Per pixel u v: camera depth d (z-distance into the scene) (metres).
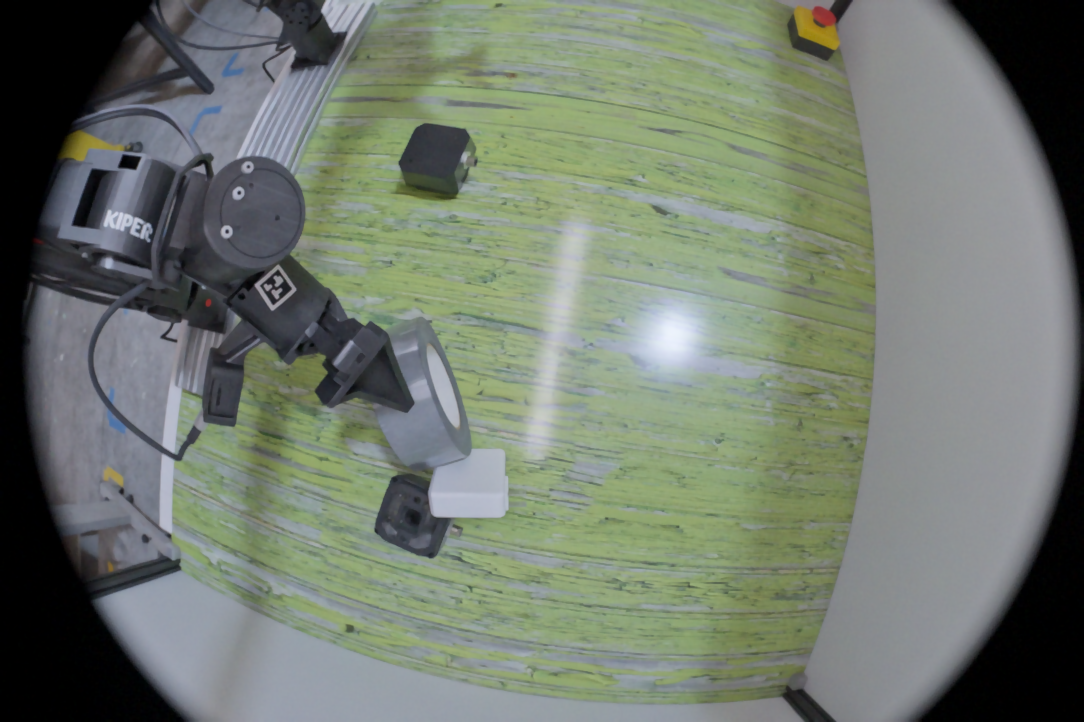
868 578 0.383
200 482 0.458
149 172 0.179
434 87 0.538
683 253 0.502
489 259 0.500
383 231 0.506
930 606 0.270
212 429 0.469
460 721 0.345
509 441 0.471
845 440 0.470
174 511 0.450
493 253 0.501
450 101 0.533
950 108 0.321
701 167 0.519
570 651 0.435
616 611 0.443
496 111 0.530
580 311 0.492
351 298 0.494
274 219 0.206
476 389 0.479
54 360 1.333
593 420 0.475
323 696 0.319
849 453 0.468
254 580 0.440
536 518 0.459
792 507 0.459
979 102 0.269
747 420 0.474
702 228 0.507
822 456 0.468
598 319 0.490
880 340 0.476
